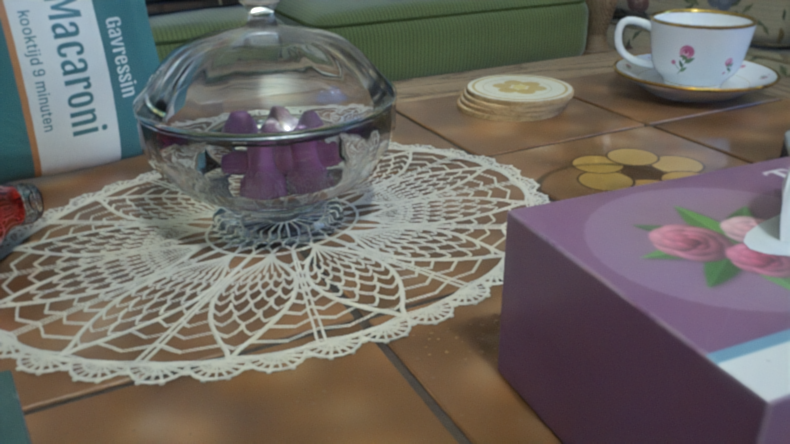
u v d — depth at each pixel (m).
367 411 0.267
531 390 0.264
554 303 0.240
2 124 0.430
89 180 0.476
